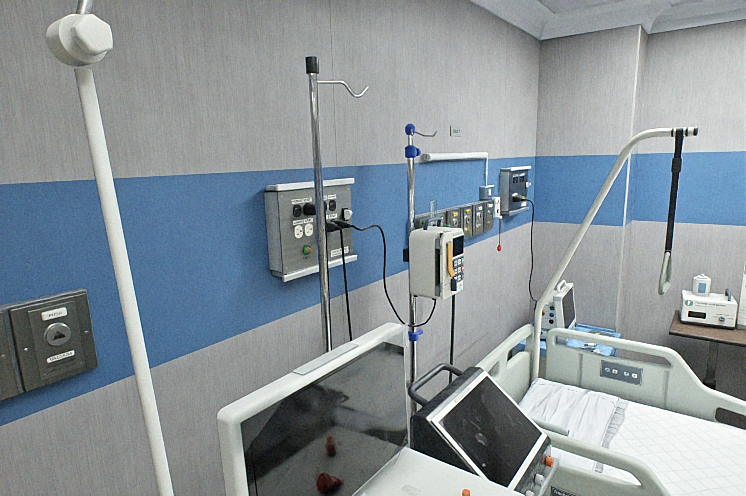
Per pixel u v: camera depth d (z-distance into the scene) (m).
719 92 2.573
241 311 1.200
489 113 2.316
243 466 0.633
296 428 0.704
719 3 2.463
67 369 0.849
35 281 0.828
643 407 2.122
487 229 2.347
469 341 2.388
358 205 1.547
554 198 2.912
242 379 1.224
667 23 2.642
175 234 1.033
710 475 1.675
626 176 2.657
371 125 1.562
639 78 2.627
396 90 1.658
